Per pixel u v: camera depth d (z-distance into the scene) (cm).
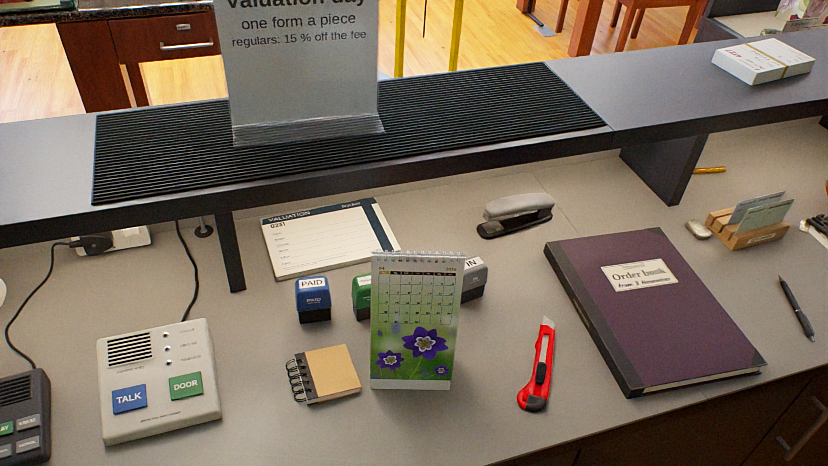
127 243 101.3
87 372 84.8
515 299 98.6
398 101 98.4
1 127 88.6
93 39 161.8
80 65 165.0
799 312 98.1
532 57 354.5
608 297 96.5
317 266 100.2
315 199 112.0
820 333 96.3
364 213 110.6
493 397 84.9
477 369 88.2
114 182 79.7
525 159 93.7
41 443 74.3
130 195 78.3
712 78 110.4
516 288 100.4
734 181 125.3
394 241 105.5
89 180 80.6
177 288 96.9
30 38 342.3
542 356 89.9
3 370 84.4
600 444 85.8
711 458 105.3
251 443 78.2
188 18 165.9
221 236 88.8
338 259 101.6
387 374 83.1
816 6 171.6
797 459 122.9
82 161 83.6
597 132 95.2
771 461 118.0
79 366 85.4
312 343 90.2
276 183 82.2
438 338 79.6
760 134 139.2
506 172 122.7
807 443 117.7
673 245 106.3
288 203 110.7
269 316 93.6
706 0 383.0
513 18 394.1
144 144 86.2
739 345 90.7
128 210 77.8
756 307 99.8
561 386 86.8
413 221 111.4
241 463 76.2
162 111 92.9
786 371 90.6
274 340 90.3
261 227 107.1
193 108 93.7
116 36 163.1
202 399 79.4
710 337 91.5
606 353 89.4
